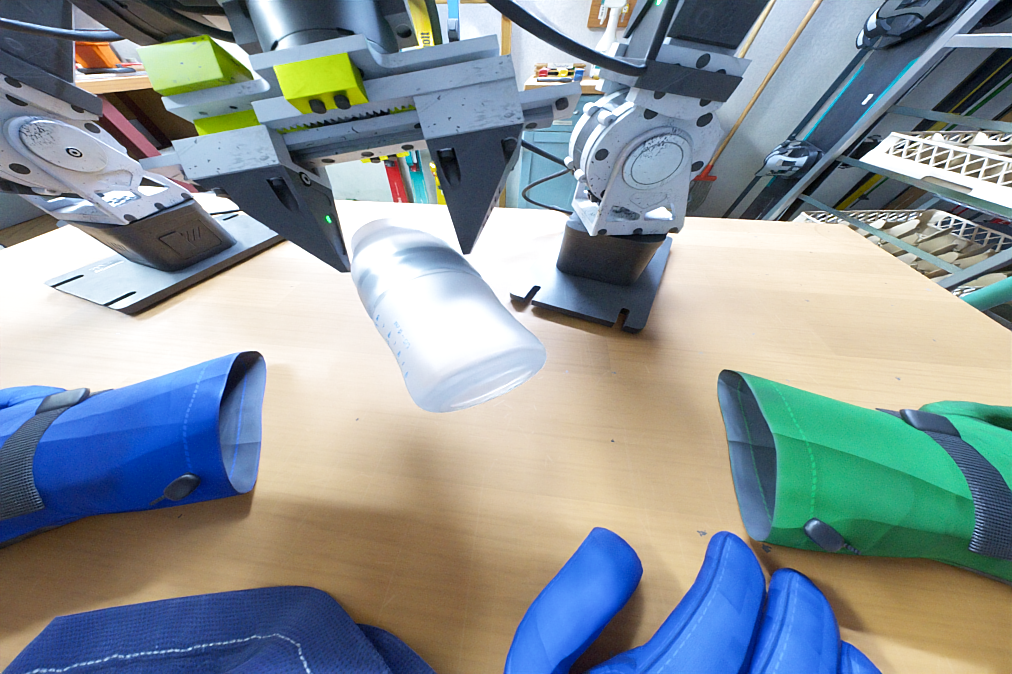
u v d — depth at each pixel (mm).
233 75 119
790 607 119
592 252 270
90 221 264
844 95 1161
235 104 123
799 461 139
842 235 390
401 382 222
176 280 296
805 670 103
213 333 260
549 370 230
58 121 216
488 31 1215
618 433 193
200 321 271
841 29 1098
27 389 188
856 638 127
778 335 257
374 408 206
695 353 243
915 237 892
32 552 148
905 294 299
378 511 161
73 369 231
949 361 236
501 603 135
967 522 122
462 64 114
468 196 136
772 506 160
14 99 201
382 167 1809
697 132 181
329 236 148
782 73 1224
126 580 141
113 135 1220
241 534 154
